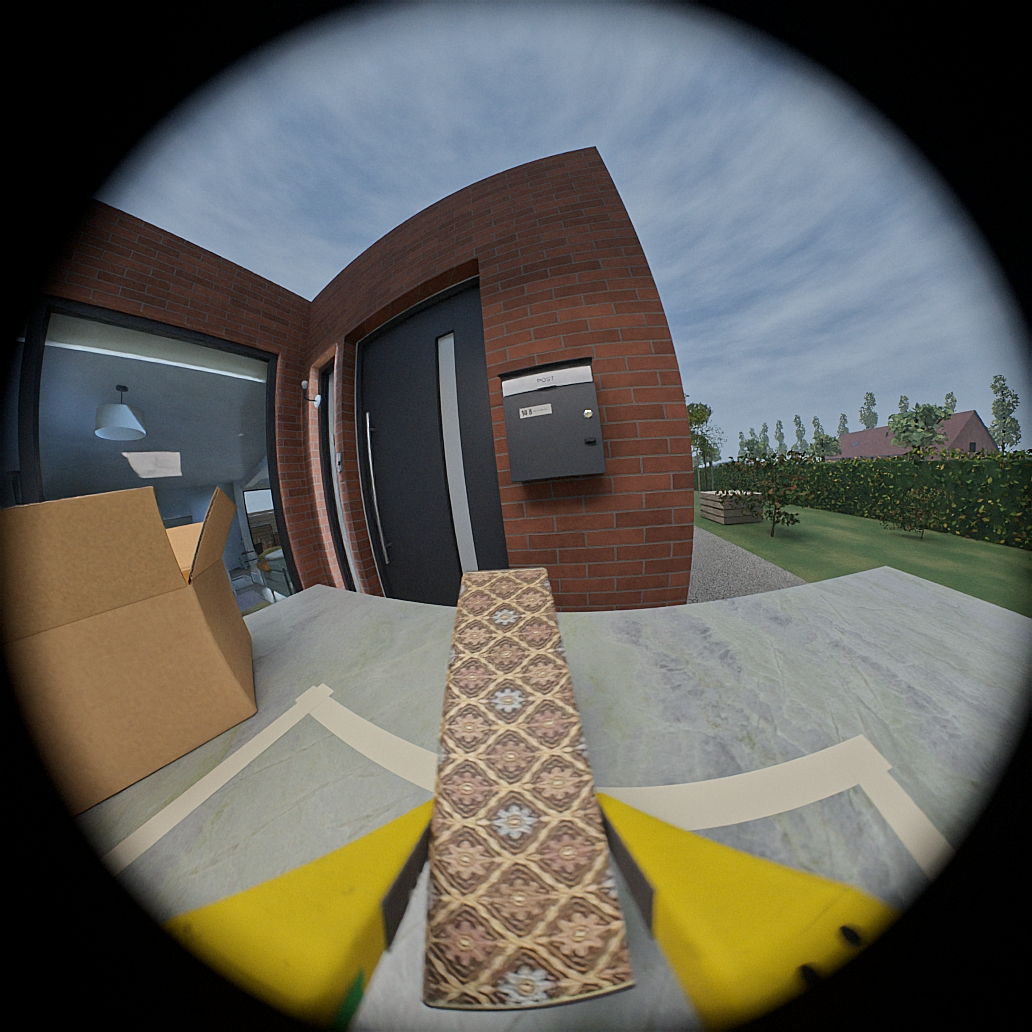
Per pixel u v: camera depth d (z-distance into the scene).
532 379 0.634
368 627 0.342
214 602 0.137
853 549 1.241
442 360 0.965
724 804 0.061
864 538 1.331
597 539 0.798
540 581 0.167
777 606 0.225
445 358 0.959
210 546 0.142
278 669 0.199
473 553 1.119
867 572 0.182
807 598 0.209
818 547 1.584
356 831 0.061
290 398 1.040
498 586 0.163
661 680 0.188
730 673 0.162
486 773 0.063
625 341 0.627
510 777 0.062
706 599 1.426
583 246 0.554
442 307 0.881
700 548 2.479
